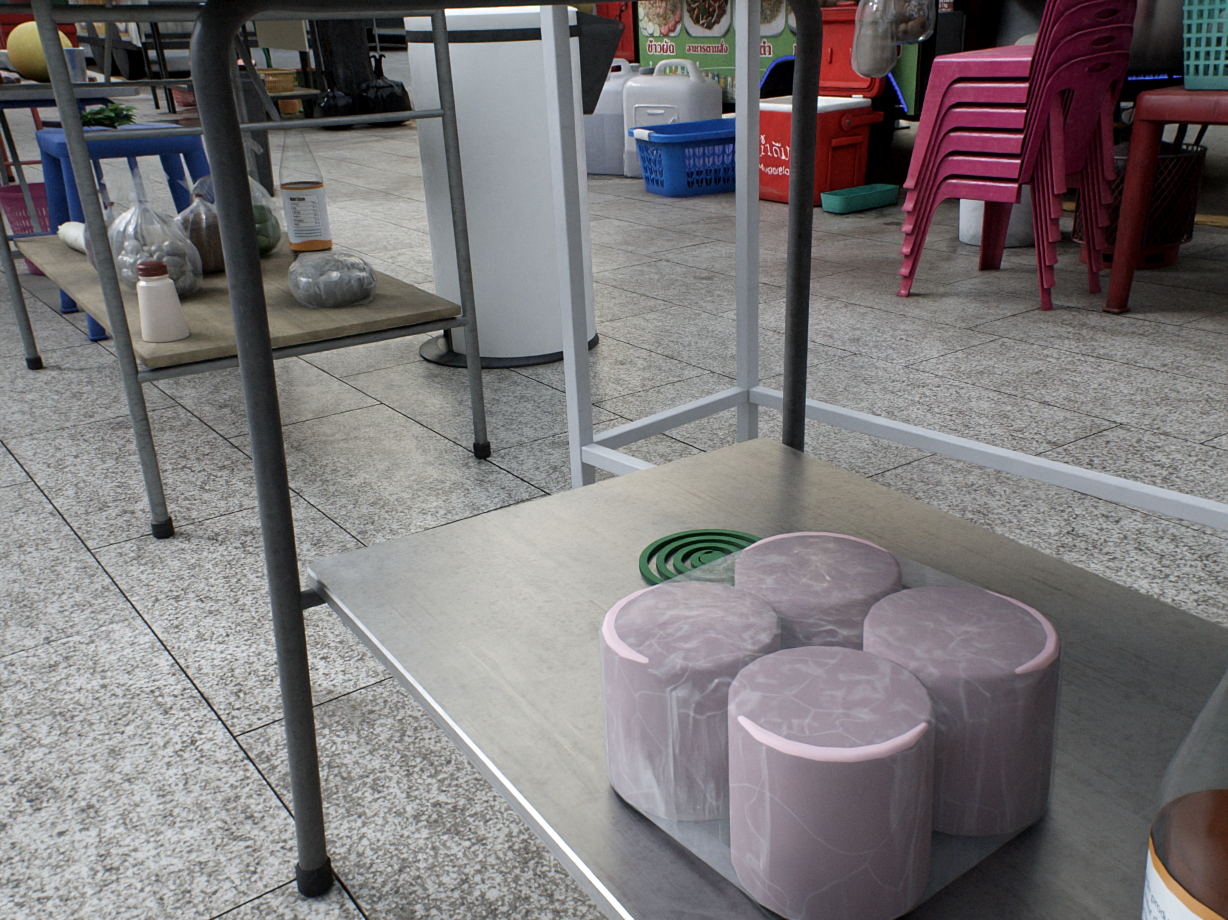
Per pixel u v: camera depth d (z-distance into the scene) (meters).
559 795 0.670
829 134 4.104
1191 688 0.750
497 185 2.384
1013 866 0.607
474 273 2.461
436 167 2.425
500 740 0.721
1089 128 2.720
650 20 5.297
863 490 1.056
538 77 2.339
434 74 2.345
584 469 1.683
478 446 2.000
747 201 1.777
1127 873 0.602
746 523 1.000
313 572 0.948
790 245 1.106
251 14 0.787
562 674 0.787
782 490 1.063
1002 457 1.574
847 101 4.258
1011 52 2.743
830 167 4.145
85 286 2.106
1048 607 0.848
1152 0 2.774
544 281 2.473
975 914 0.577
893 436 1.696
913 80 4.113
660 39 5.265
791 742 0.542
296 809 1.012
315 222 2.205
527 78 2.329
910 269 2.898
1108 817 0.640
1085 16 2.554
